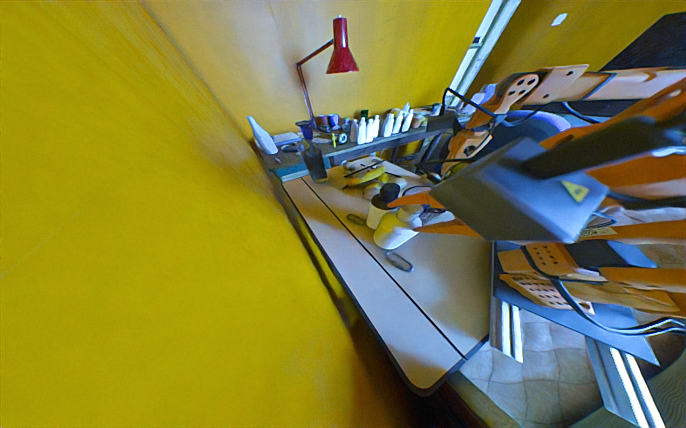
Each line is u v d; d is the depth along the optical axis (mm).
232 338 54
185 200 78
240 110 836
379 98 1157
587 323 166
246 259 94
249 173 290
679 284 90
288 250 193
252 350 58
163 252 52
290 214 474
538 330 332
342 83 955
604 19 1194
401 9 791
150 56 190
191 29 569
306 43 736
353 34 787
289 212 485
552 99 155
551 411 256
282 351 72
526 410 261
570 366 290
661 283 95
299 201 411
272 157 755
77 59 73
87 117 58
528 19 1464
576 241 137
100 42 103
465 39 1079
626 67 1004
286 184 483
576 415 253
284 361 69
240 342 56
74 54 74
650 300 130
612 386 143
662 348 301
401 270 248
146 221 53
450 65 1199
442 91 1386
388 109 1280
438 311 203
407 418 193
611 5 1150
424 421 285
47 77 54
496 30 1584
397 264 247
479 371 295
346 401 94
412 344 181
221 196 119
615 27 1176
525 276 194
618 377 141
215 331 51
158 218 58
